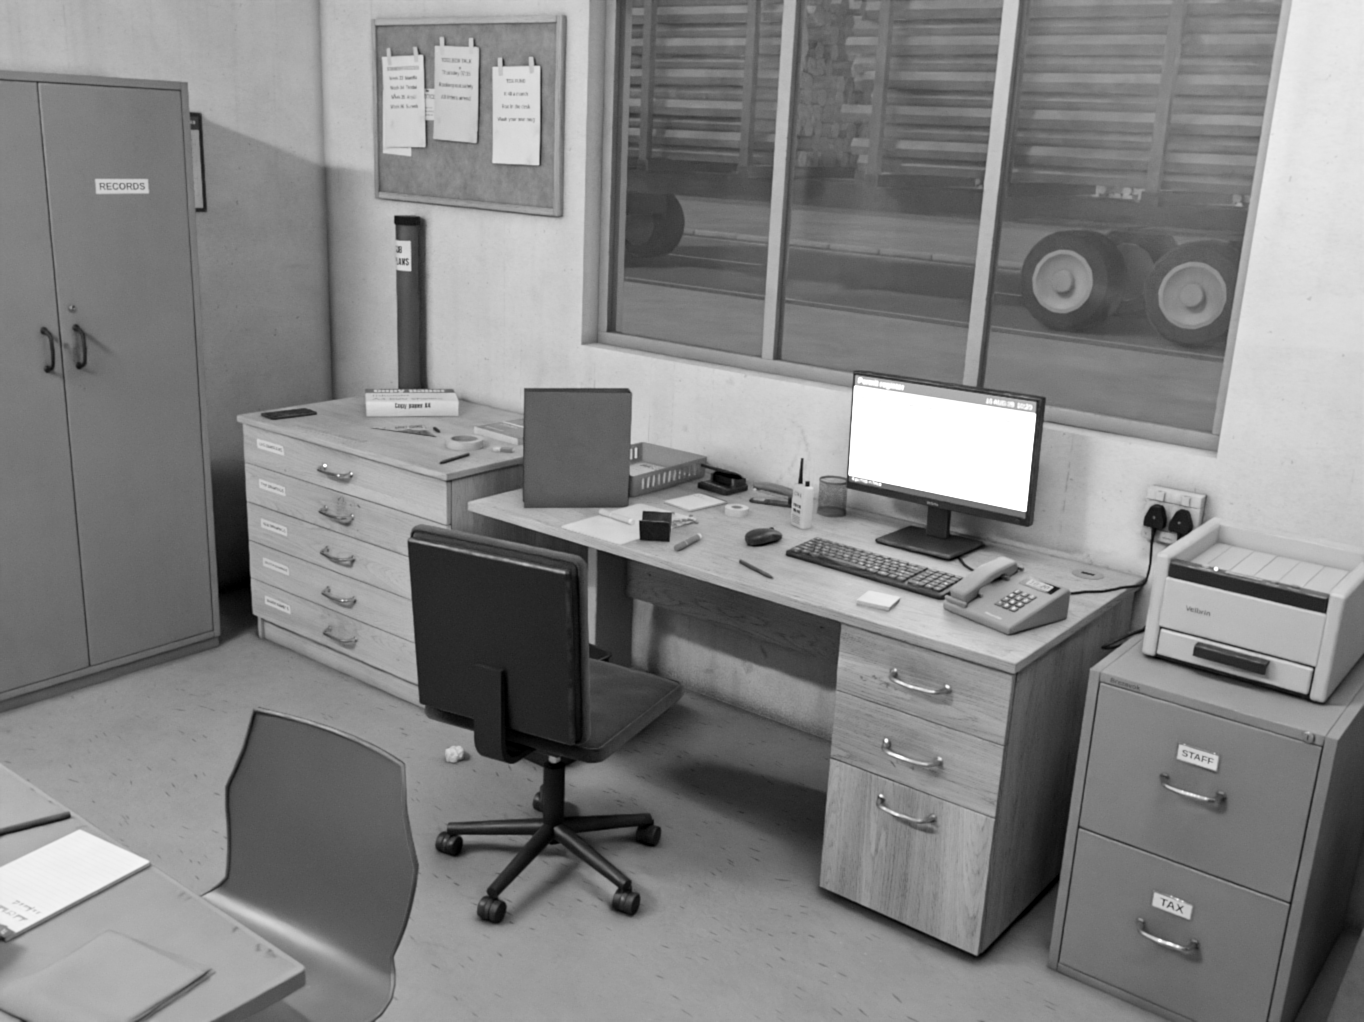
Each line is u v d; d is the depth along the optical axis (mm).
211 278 4534
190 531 4163
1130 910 2695
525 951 2817
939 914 2861
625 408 3472
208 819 3282
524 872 3114
